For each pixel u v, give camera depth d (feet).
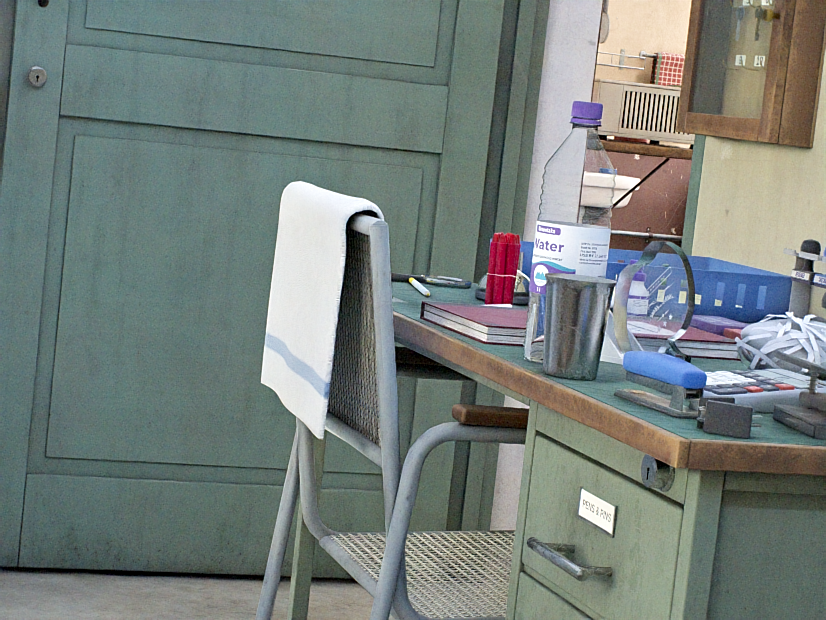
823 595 6.447
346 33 14.024
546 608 7.216
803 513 6.389
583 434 7.021
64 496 13.846
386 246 7.930
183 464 14.088
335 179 14.128
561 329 7.107
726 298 9.881
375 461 8.200
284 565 14.348
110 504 13.942
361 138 14.126
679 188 28.915
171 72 13.698
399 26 14.124
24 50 13.406
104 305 13.781
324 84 14.005
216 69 13.781
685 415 6.478
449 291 9.905
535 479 7.395
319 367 8.340
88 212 13.674
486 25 14.280
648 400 6.647
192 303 13.951
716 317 9.500
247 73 13.844
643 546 6.516
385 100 14.141
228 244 13.971
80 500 13.880
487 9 14.268
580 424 7.051
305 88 13.971
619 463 6.730
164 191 13.802
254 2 13.817
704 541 6.216
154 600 13.497
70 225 13.651
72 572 13.999
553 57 14.760
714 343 8.250
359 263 8.412
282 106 13.941
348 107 14.073
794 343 7.367
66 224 13.650
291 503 9.575
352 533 9.609
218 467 14.162
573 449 7.183
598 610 6.804
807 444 6.217
